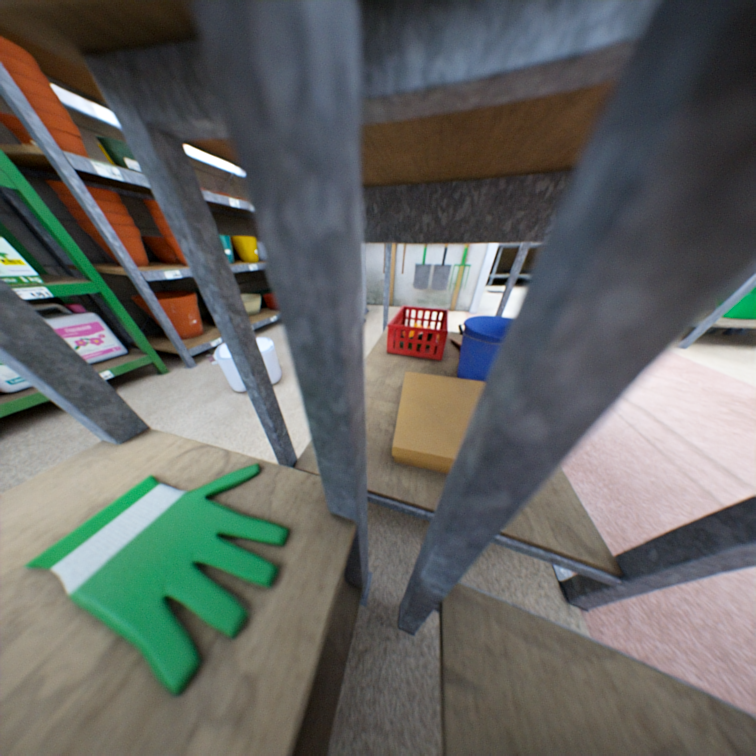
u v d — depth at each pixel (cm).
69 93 116.2
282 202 8.3
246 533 22.7
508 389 8.8
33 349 25.4
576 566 39.7
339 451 17.1
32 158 88.0
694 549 30.5
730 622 48.2
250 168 8.0
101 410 30.9
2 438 85.8
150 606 18.6
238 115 7.3
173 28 15.9
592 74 13.7
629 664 24.4
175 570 20.4
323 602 19.0
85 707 15.6
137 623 17.9
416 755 34.8
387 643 42.8
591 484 71.3
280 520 24.3
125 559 21.2
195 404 102.6
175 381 119.2
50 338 26.2
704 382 125.8
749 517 26.8
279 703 15.3
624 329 6.3
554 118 25.0
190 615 18.5
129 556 21.4
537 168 40.1
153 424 91.4
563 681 23.2
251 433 87.3
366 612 45.9
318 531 23.4
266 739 14.4
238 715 15.0
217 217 178.1
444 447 50.2
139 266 117.4
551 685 23.0
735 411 104.9
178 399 105.8
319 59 6.2
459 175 43.0
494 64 13.2
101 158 120.1
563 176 42.4
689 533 31.1
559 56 12.6
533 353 7.4
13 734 15.2
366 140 29.1
